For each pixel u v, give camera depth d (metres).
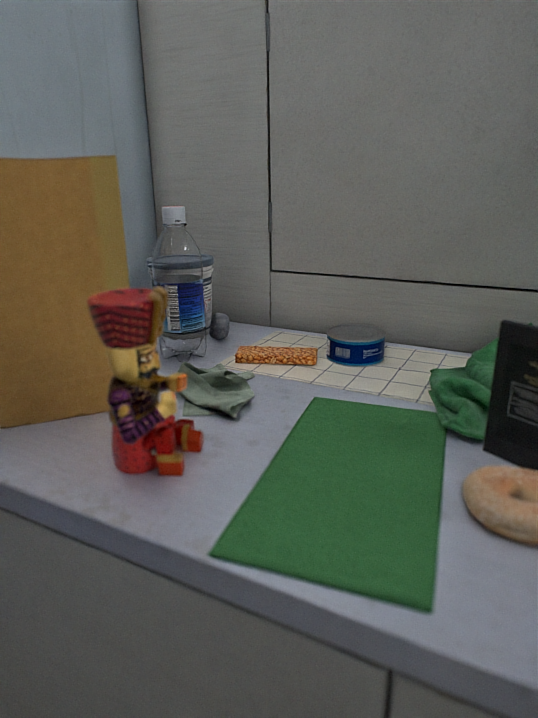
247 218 0.902
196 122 0.892
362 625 0.318
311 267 0.873
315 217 0.843
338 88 0.766
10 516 0.478
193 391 0.634
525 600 0.330
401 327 0.832
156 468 0.486
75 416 0.592
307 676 0.356
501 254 0.731
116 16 0.844
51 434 0.554
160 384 0.515
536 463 0.464
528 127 0.671
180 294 0.726
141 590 0.417
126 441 0.437
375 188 0.785
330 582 0.342
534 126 0.668
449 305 0.786
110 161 0.533
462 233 0.747
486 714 0.295
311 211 0.843
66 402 0.585
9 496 0.467
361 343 0.718
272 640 0.361
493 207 0.718
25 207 0.520
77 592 0.464
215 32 0.828
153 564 0.397
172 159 0.936
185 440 0.510
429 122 0.724
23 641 0.544
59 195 0.532
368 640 0.319
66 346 0.571
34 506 0.452
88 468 0.488
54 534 0.452
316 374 0.709
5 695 0.609
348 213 0.816
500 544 0.380
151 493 0.448
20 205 0.518
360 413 0.584
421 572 0.349
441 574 0.353
